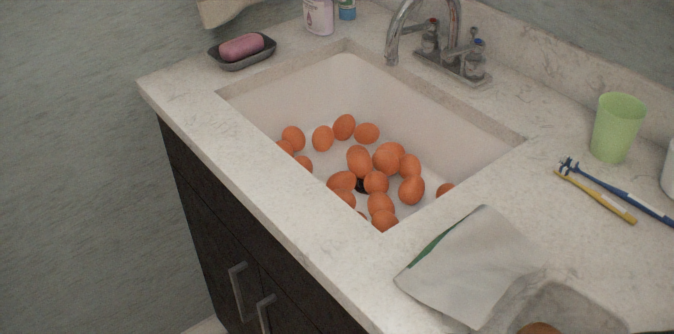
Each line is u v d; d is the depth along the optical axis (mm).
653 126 790
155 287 1327
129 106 1035
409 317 596
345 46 1105
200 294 1444
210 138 858
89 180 1060
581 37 849
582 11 826
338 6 1206
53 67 900
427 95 971
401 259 658
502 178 758
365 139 1065
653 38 746
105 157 1058
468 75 931
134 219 1181
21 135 923
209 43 1075
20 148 934
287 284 845
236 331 1365
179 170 1099
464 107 907
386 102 1069
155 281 1316
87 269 1167
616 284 609
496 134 873
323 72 1104
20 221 1004
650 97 774
